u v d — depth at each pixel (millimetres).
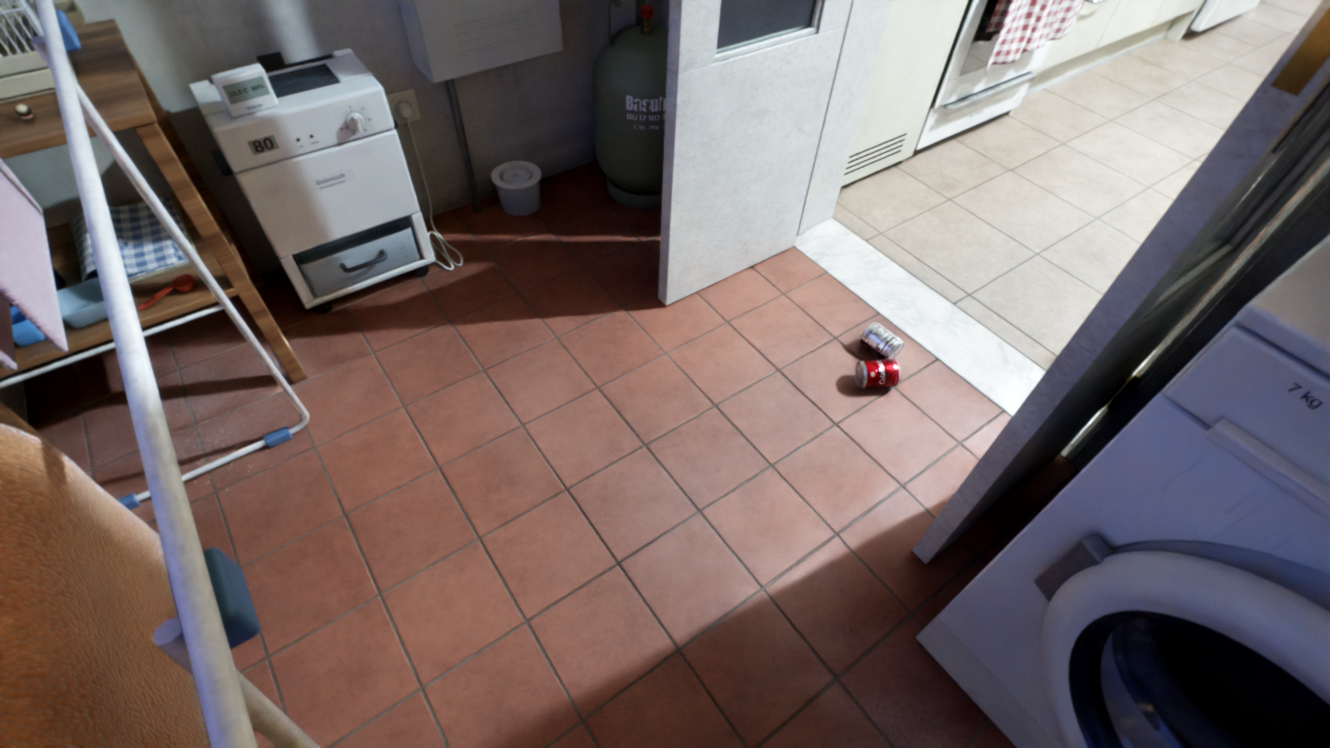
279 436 1389
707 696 1107
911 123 2074
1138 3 2511
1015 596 905
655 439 1450
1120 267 1906
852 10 1460
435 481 1358
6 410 1192
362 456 1391
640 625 1181
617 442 1439
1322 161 868
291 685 1094
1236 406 567
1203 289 1014
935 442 1471
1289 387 528
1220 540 633
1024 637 926
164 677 344
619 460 1410
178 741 325
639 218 1971
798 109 1517
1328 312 522
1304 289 539
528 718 1075
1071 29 2332
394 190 1528
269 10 1386
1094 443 1373
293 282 1528
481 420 1464
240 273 1269
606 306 1718
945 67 1995
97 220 420
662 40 1699
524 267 1806
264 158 1317
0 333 648
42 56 658
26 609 274
